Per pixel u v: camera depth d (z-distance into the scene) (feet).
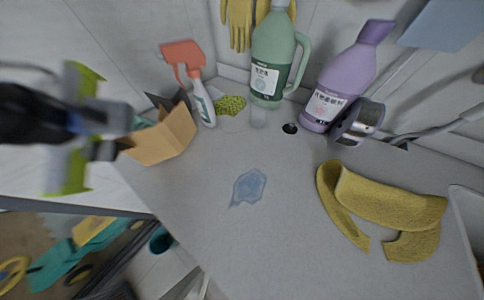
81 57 0.896
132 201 1.895
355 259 0.662
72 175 0.476
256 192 0.875
